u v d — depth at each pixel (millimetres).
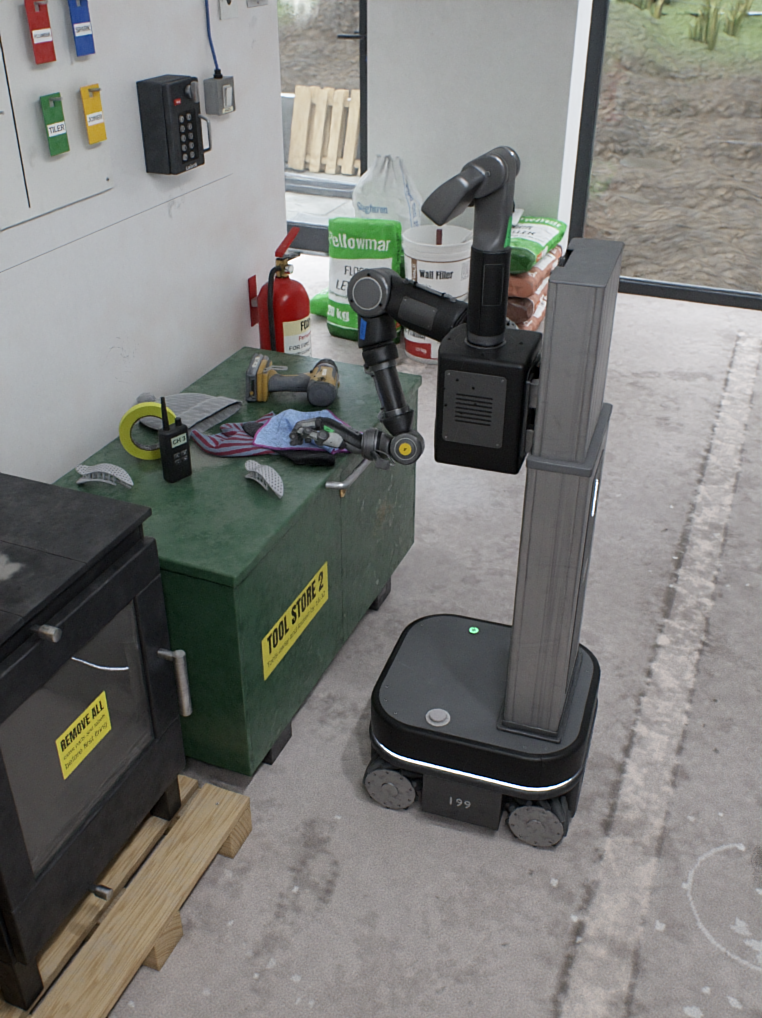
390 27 4374
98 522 1559
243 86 2546
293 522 1934
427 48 4357
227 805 1944
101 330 2205
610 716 2298
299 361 2570
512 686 1860
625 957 1771
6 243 1882
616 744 2221
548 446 1606
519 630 1791
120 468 1999
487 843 1985
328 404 2325
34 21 1780
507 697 1877
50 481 2145
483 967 1753
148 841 1869
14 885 1435
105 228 2146
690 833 2008
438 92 4429
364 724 2273
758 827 2022
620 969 1751
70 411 2161
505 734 1901
